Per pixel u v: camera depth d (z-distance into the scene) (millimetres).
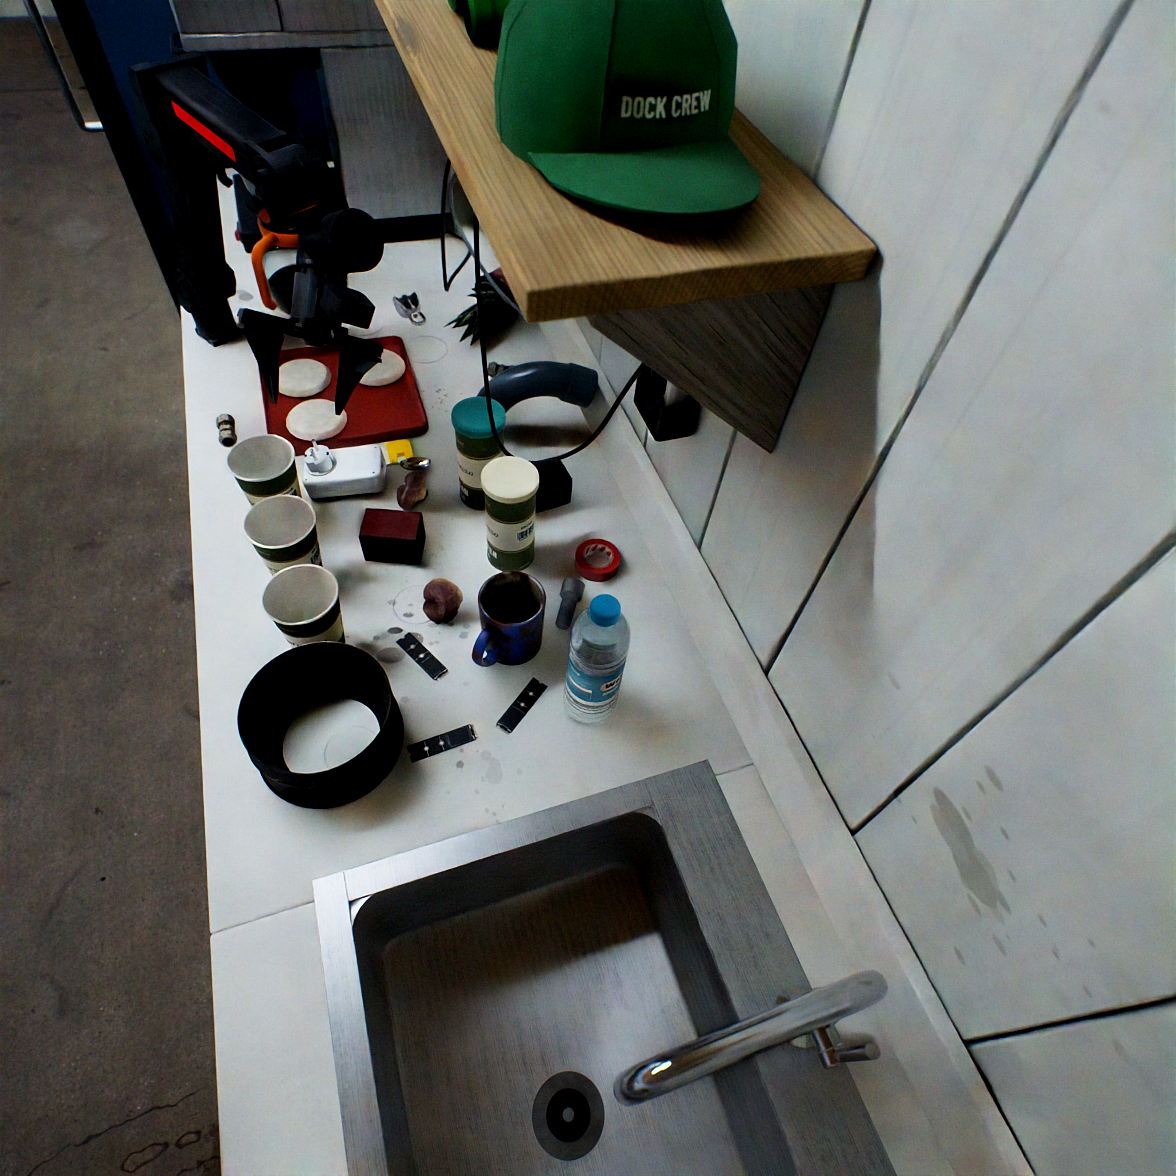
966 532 507
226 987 697
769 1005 723
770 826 831
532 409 1212
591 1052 847
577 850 872
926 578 554
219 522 1022
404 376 1227
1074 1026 516
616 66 488
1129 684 416
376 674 847
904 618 588
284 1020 685
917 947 669
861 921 714
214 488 1058
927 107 462
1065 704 460
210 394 1172
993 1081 610
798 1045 699
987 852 555
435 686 901
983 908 573
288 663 828
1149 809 421
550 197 527
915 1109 684
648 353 568
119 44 1454
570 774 848
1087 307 392
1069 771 468
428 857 779
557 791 835
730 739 891
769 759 829
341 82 1228
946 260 474
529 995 876
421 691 895
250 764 825
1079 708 450
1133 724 419
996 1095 611
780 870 803
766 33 594
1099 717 439
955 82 440
